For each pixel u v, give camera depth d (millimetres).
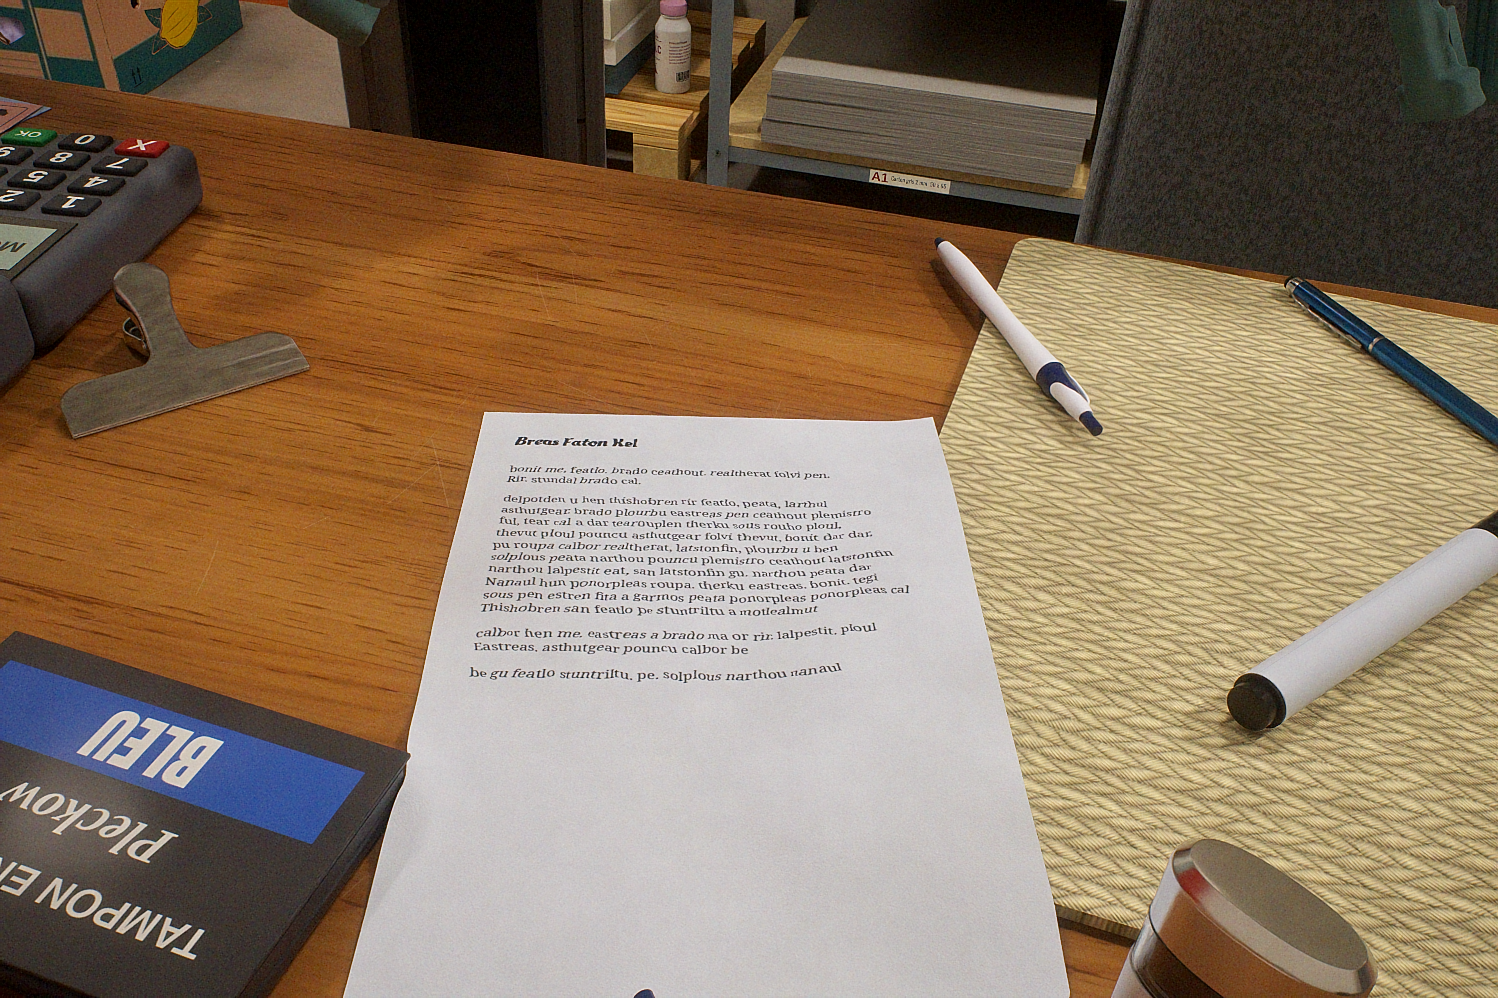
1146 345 476
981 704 330
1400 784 316
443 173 571
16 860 271
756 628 353
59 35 2372
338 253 509
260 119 607
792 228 546
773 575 371
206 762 294
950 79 2052
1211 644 352
